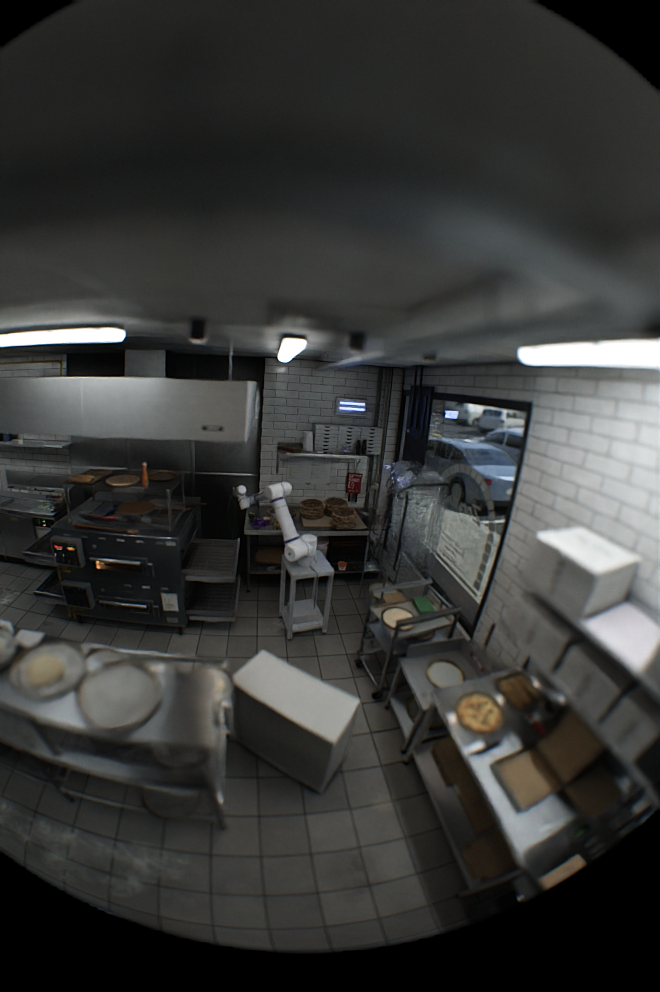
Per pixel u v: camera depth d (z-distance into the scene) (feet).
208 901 1.997
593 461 4.606
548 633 3.765
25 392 6.739
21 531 10.778
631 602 3.347
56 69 0.393
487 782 3.058
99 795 3.860
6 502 11.160
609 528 4.138
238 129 0.618
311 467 14.067
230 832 3.796
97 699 3.205
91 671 3.584
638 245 1.073
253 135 0.628
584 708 2.711
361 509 14.534
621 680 2.448
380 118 0.833
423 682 6.219
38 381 6.740
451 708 4.650
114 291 3.296
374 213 0.916
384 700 7.605
